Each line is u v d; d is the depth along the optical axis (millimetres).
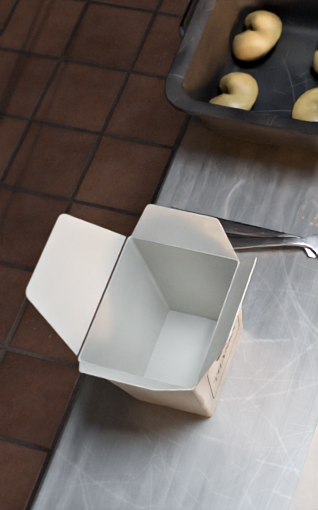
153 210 670
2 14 2087
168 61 1987
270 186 810
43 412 1682
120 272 687
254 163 821
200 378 629
